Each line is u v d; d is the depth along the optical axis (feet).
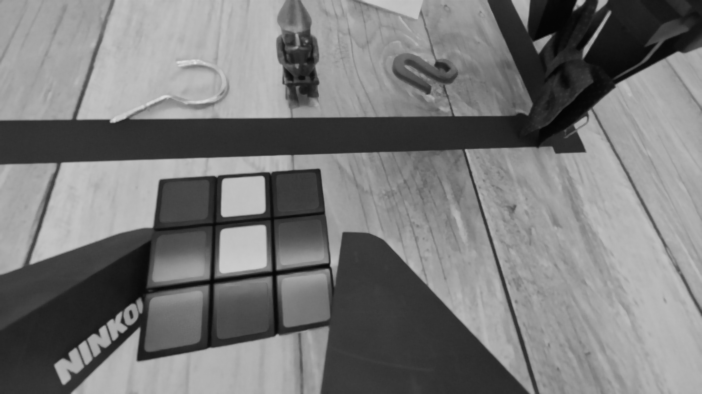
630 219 0.597
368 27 0.707
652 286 0.542
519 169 0.604
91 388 0.358
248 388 0.383
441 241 0.511
